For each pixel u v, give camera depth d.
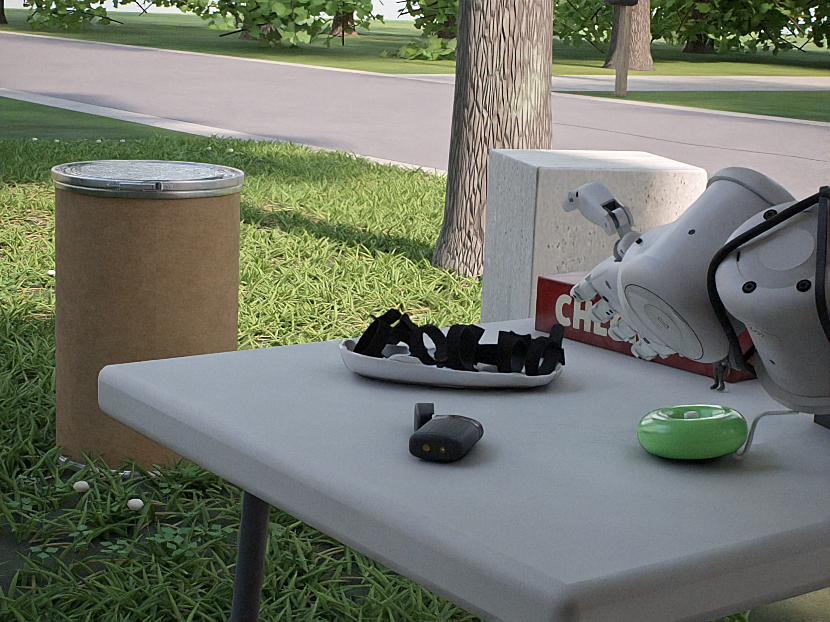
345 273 5.755
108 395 1.325
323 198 7.819
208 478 3.380
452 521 0.977
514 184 3.143
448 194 5.949
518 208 3.117
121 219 3.317
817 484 1.086
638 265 0.886
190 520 3.054
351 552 2.944
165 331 3.376
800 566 0.982
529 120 5.801
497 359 1.315
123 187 3.289
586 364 1.418
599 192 1.034
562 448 1.148
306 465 1.086
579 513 1.003
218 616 2.641
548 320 1.538
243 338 4.758
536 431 1.190
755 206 0.883
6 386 3.924
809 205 0.835
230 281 3.484
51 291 5.451
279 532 2.964
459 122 5.872
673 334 0.902
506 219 3.200
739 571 0.948
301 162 9.489
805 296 0.802
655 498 1.040
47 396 3.954
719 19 31.606
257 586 1.394
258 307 5.137
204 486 3.331
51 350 4.319
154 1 41.906
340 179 8.802
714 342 0.876
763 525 0.995
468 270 5.854
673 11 31.410
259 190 8.139
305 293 5.436
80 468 3.454
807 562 0.986
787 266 0.819
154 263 3.340
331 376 1.334
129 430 3.407
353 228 7.158
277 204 7.916
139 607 2.623
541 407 1.261
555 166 3.016
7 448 3.487
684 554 0.936
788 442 1.189
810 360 0.837
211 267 3.413
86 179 3.317
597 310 1.133
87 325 3.388
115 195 3.305
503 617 0.910
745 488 1.070
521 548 0.934
